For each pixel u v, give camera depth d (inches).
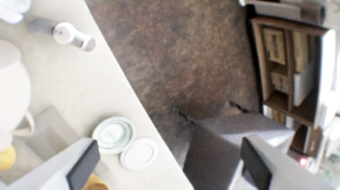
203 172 59.52
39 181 2.12
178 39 62.71
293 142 93.43
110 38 52.30
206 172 58.57
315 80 84.39
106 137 19.10
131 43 55.75
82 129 17.93
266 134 58.71
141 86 62.21
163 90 66.74
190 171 64.07
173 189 27.93
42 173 2.33
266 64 82.42
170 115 71.95
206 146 58.42
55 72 15.06
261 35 74.51
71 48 15.07
